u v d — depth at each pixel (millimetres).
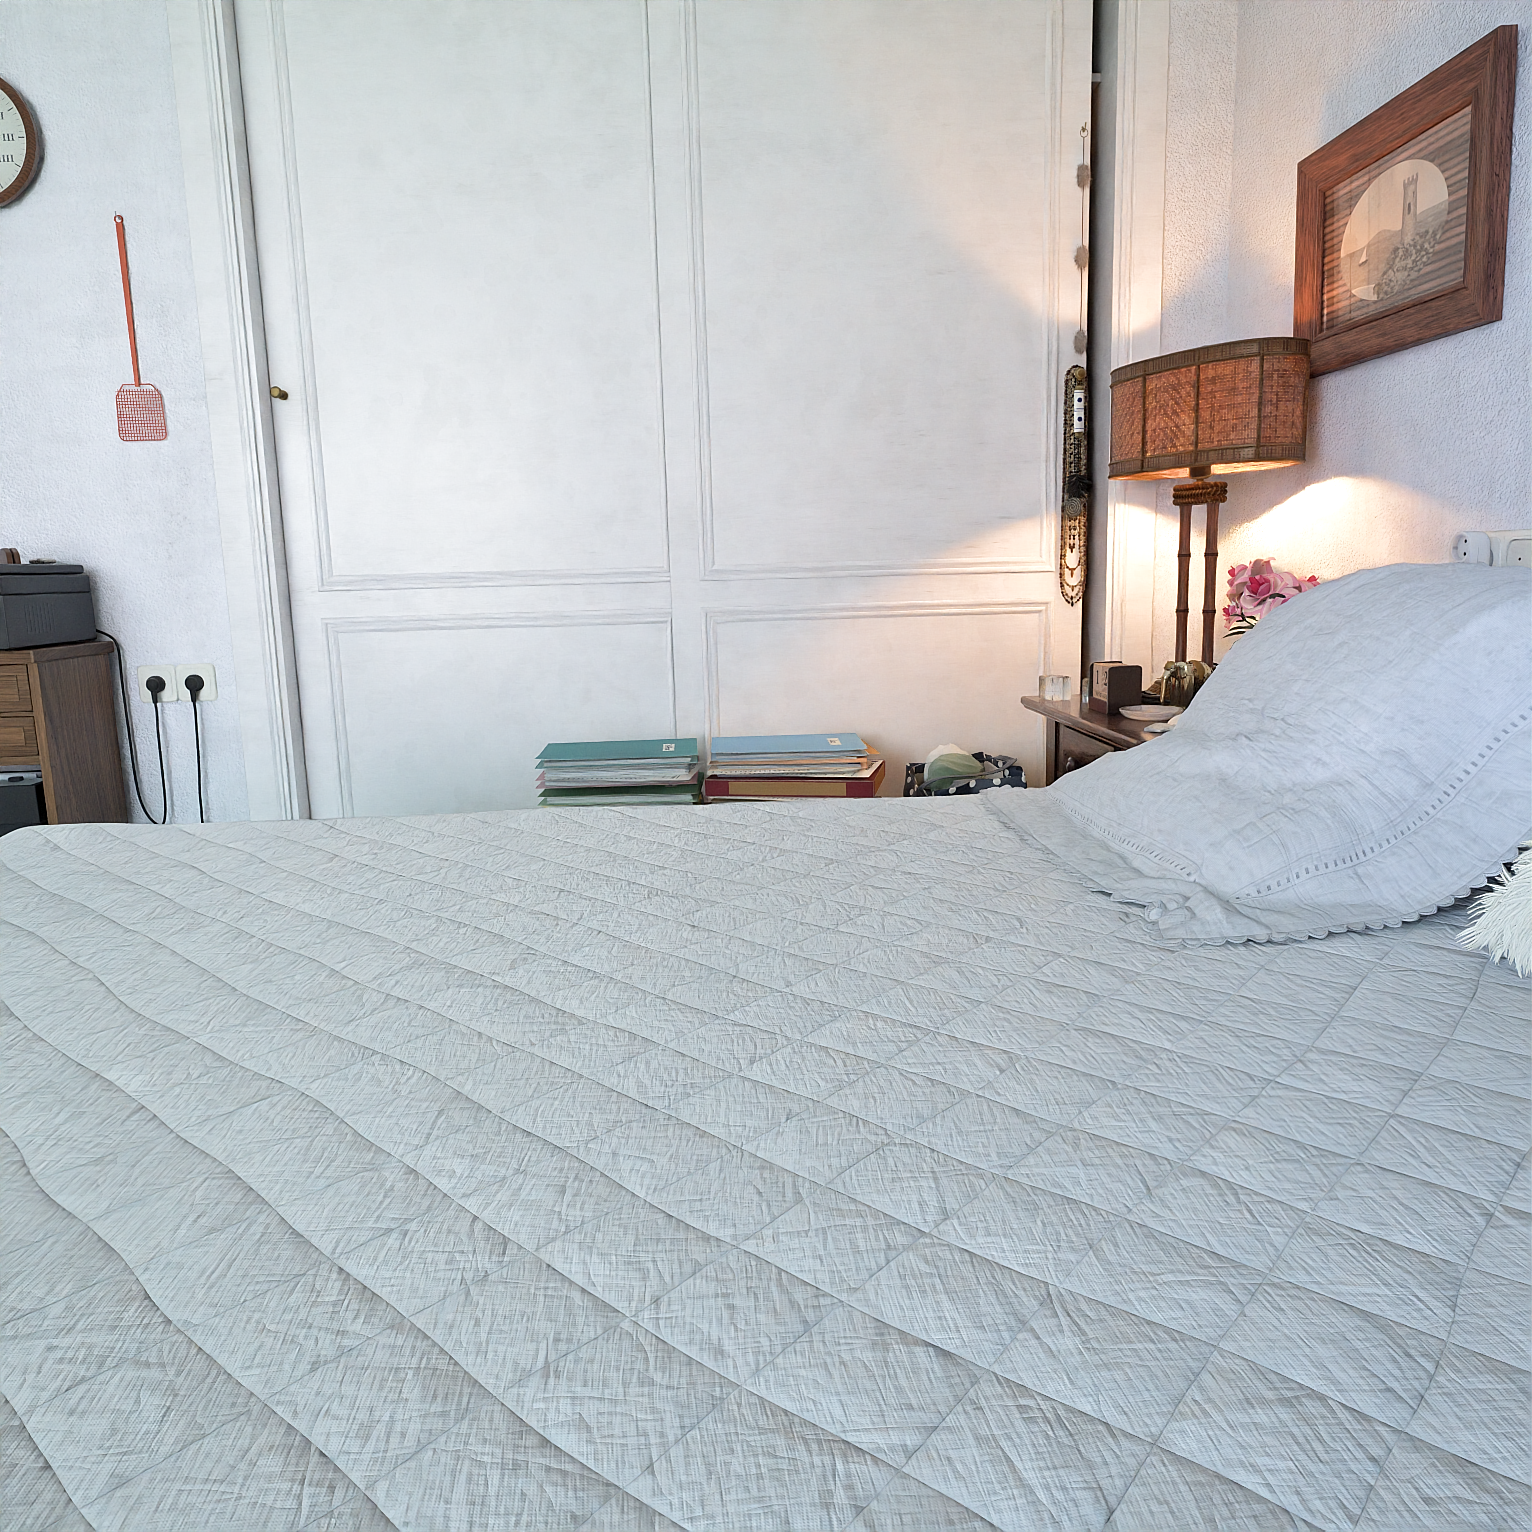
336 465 2624
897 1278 528
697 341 2582
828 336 2597
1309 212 2185
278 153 2511
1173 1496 401
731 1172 625
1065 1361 470
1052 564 2700
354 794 2749
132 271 2472
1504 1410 437
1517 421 1692
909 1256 544
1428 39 1864
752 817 1523
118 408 2516
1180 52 2509
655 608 2711
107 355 2497
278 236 2539
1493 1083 705
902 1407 447
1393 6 1953
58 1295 532
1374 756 1102
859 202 2554
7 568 2240
